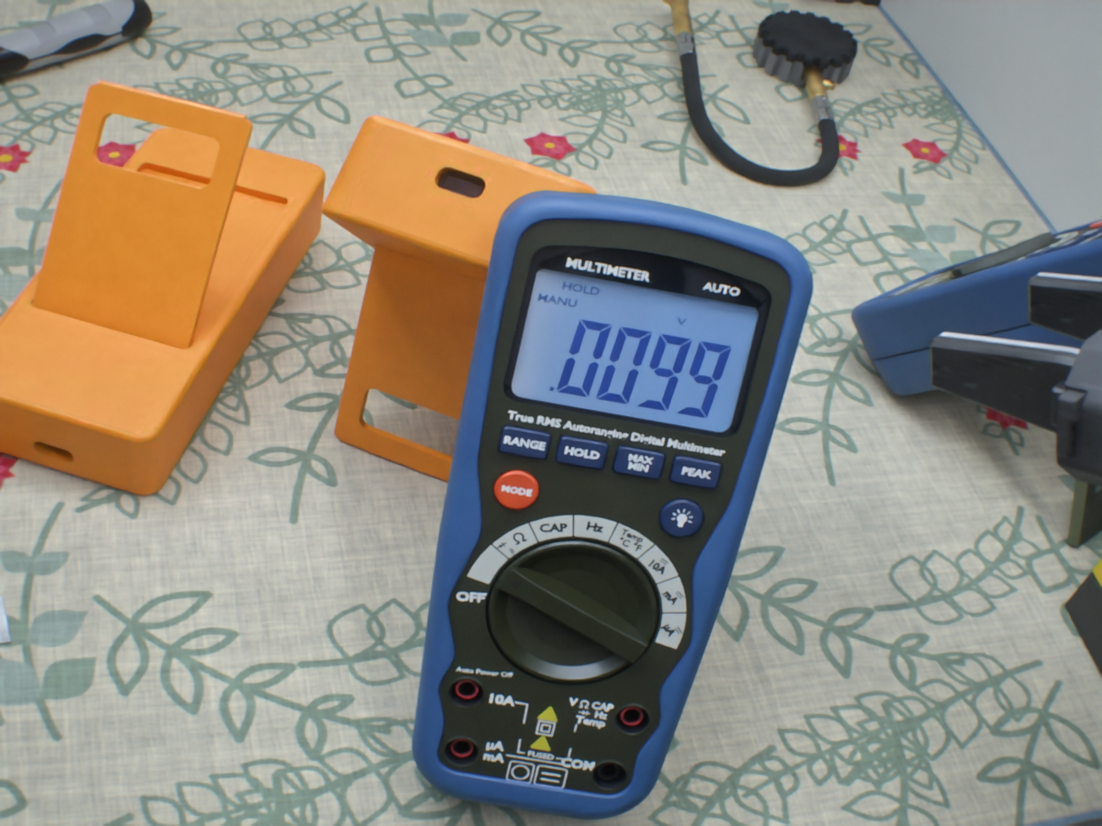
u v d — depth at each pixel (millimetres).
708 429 507
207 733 566
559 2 1027
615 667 519
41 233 764
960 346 465
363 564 639
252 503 654
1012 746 619
